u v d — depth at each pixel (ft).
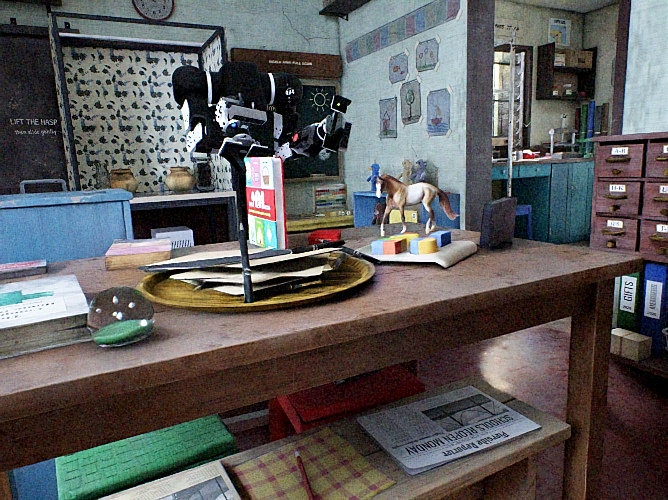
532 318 2.583
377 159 12.266
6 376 1.487
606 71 17.098
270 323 1.878
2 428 1.497
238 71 4.805
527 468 2.808
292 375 1.949
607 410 5.667
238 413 5.954
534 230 15.827
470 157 9.278
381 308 2.008
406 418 3.002
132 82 10.650
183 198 9.432
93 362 1.567
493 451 2.670
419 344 2.239
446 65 9.604
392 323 1.977
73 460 2.800
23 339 1.666
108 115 10.528
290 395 3.538
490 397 3.222
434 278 2.468
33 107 10.090
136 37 10.946
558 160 15.007
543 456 4.859
